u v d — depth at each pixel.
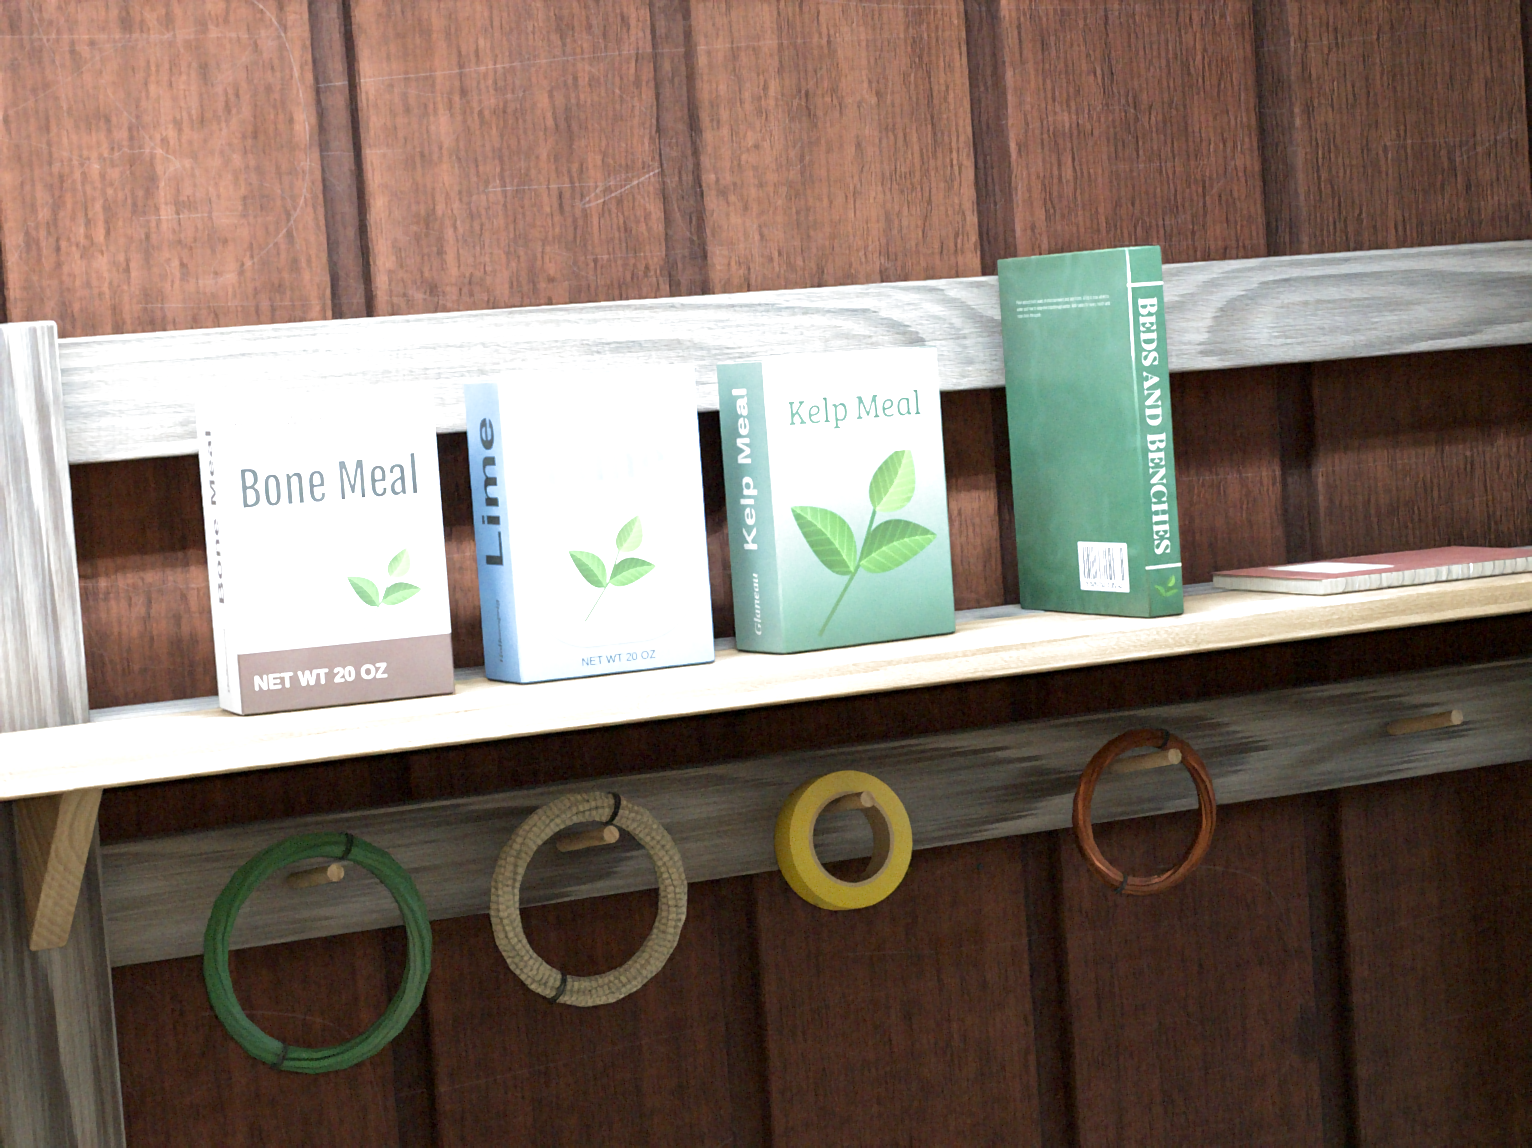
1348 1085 2.553
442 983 2.239
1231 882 2.497
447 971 2.240
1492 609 2.300
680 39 2.306
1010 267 2.315
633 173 2.282
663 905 2.213
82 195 2.124
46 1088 2.034
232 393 2.104
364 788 2.212
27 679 2.023
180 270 2.152
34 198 2.112
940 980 2.396
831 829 2.304
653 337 2.222
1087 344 2.243
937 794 2.338
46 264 2.116
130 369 2.076
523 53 2.247
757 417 2.143
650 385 2.103
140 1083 2.154
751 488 2.156
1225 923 2.496
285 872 2.142
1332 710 2.474
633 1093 2.299
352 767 2.208
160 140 2.144
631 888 2.243
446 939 2.239
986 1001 2.412
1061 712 2.432
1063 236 2.423
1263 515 2.501
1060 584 2.297
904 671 2.112
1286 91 2.509
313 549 2.016
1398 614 2.268
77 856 1.980
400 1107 2.240
